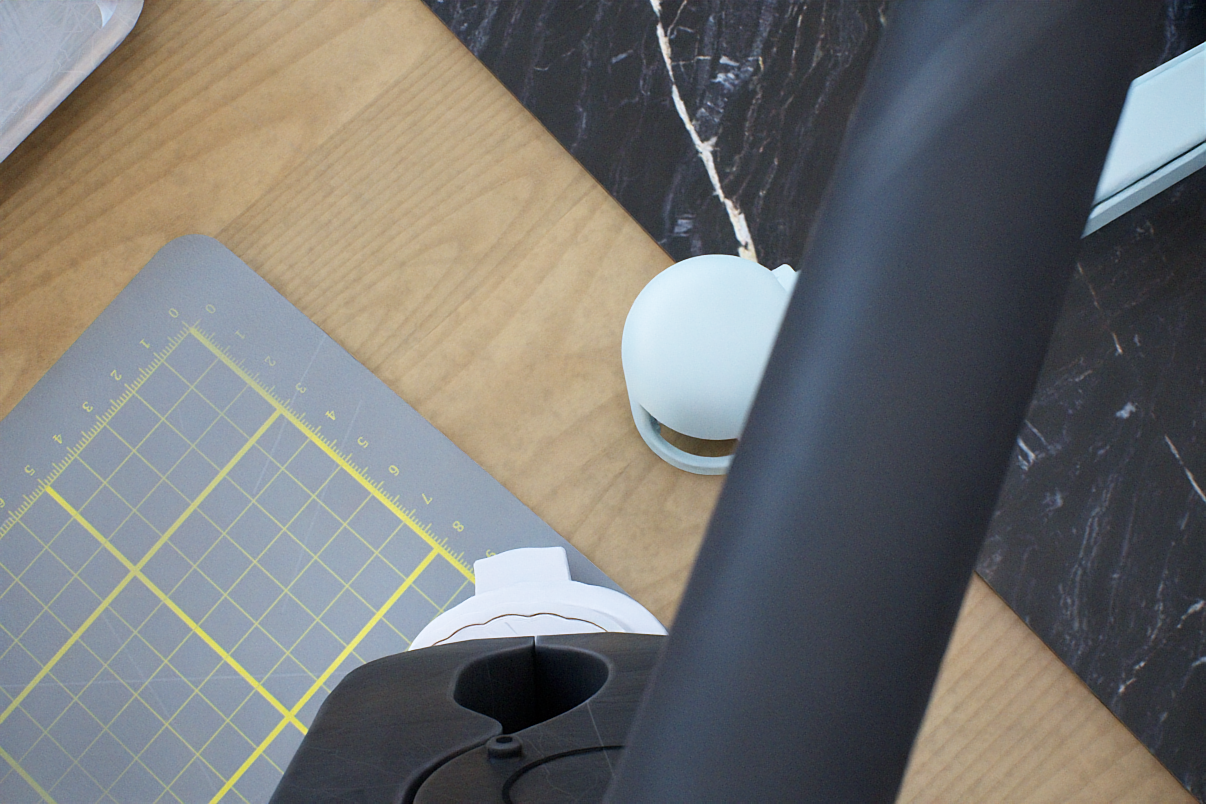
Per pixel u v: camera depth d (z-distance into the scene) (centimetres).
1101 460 29.8
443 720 16.6
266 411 31.9
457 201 32.6
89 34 34.2
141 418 32.1
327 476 31.5
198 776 30.6
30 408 32.5
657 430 30.0
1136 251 30.5
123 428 32.1
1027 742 29.2
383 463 31.4
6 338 33.1
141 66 34.0
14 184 33.8
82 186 33.6
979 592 29.9
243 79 33.7
